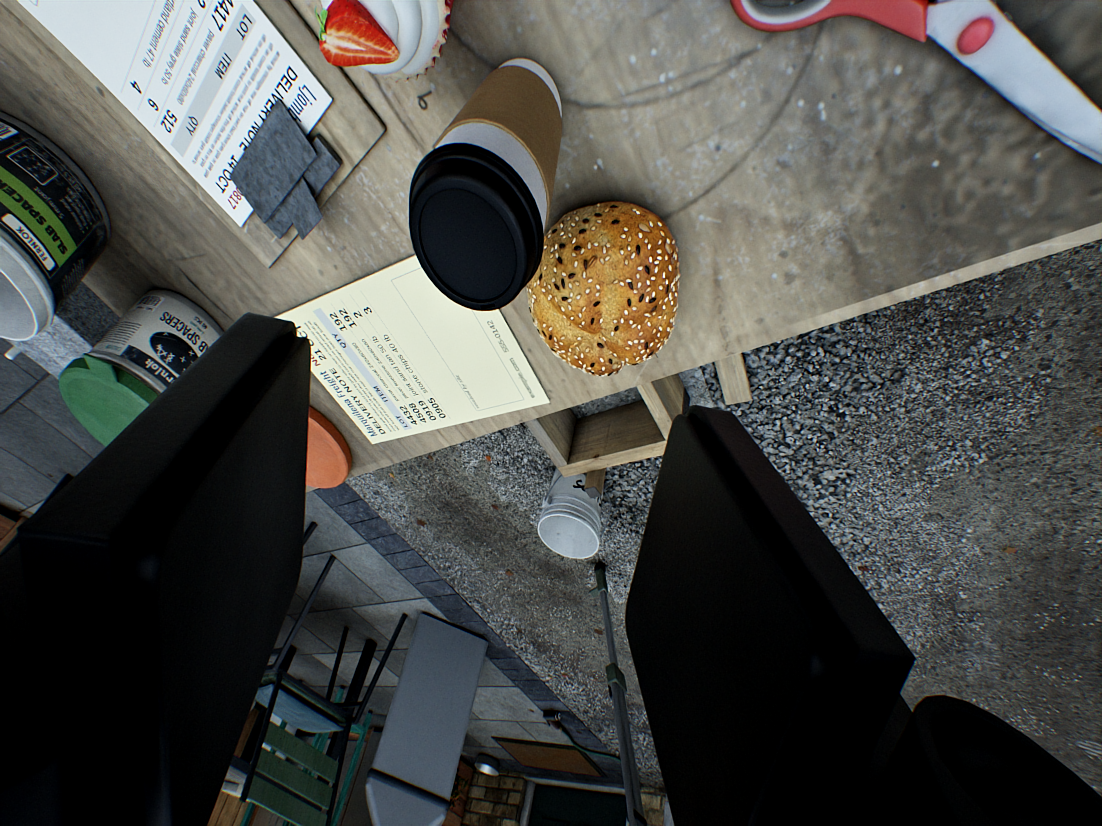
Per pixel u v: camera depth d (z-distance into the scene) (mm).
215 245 471
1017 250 310
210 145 400
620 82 310
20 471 3174
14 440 2920
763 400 1476
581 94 319
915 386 1331
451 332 459
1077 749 2101
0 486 3393
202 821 53
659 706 73
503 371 472
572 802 4111
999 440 1362
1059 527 1481
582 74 313
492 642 2954
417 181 259
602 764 3720
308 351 71
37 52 399
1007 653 1868
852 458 1524
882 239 326
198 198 444
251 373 58
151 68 373
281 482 67
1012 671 1923
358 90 353
